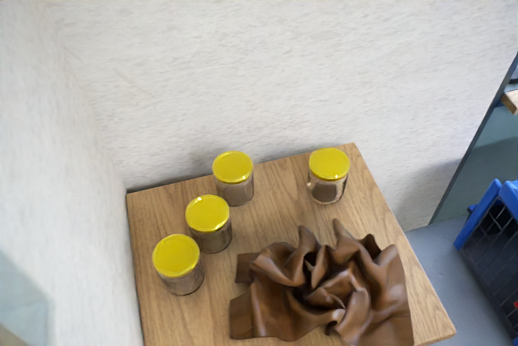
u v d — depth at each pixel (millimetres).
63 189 466
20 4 468
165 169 880
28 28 477
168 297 732
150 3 612
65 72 603
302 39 726
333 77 809
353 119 914
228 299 727
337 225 729
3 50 385
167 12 629
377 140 990
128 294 675
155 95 735
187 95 752
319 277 685
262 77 765
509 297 984
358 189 848
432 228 1191
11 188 333
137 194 854
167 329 701
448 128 1027
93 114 731
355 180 861
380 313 705
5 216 312
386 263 687
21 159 367
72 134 561
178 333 697
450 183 1287
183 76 720
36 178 392
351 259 706
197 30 663
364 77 830
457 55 850
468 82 920
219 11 649
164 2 617
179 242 694
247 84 768
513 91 1021
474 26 804
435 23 775
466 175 1301
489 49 861
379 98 885
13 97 382
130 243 800
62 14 592
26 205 355
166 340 691
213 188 858
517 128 1178
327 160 782
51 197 421
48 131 461
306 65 771
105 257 582
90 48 640
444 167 1157
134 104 737
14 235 319
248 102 801
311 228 801
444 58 847
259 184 861
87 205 552
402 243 779
